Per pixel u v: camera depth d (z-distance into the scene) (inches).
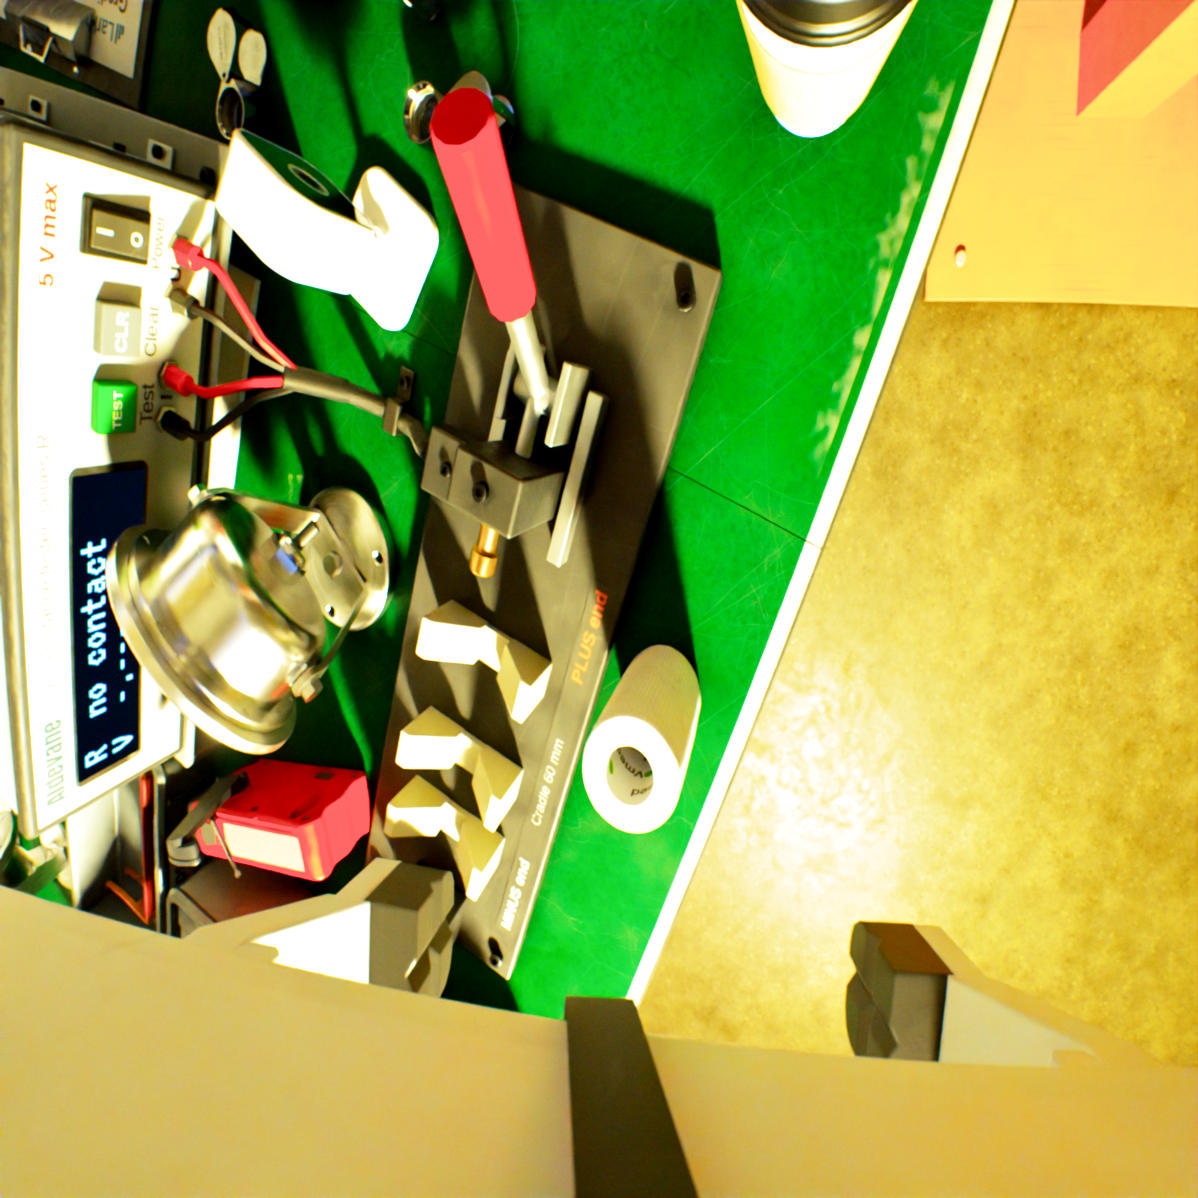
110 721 11.70
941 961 3.17
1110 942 38.05
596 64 10.06
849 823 42.95
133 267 9.30
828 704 41.78
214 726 9.60
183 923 15.43
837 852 43.70
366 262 11.94
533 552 11.87
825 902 44.81
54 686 10.26
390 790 14.49
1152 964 37.28
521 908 13.83
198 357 11.10
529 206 10.51
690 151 9.86
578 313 10.62
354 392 12.17
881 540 38.46
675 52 9.61
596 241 10.25
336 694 15.10
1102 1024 39.25
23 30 13.79
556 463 10.91
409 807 13.12
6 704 9.97
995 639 37.19
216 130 12.99
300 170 9.51
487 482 9.24
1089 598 34.77
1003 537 35.89
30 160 7.33
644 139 10.07
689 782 12.25
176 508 11.75
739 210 9.81
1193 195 28.40
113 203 8.59
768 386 10.23
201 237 10.30
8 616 9.16
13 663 9.43
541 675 11.64
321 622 11.94
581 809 13.27
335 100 11.84
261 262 13.28
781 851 45.20
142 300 9.65
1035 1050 2.56
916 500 37.25
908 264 9.18
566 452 11.22
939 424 35.92
